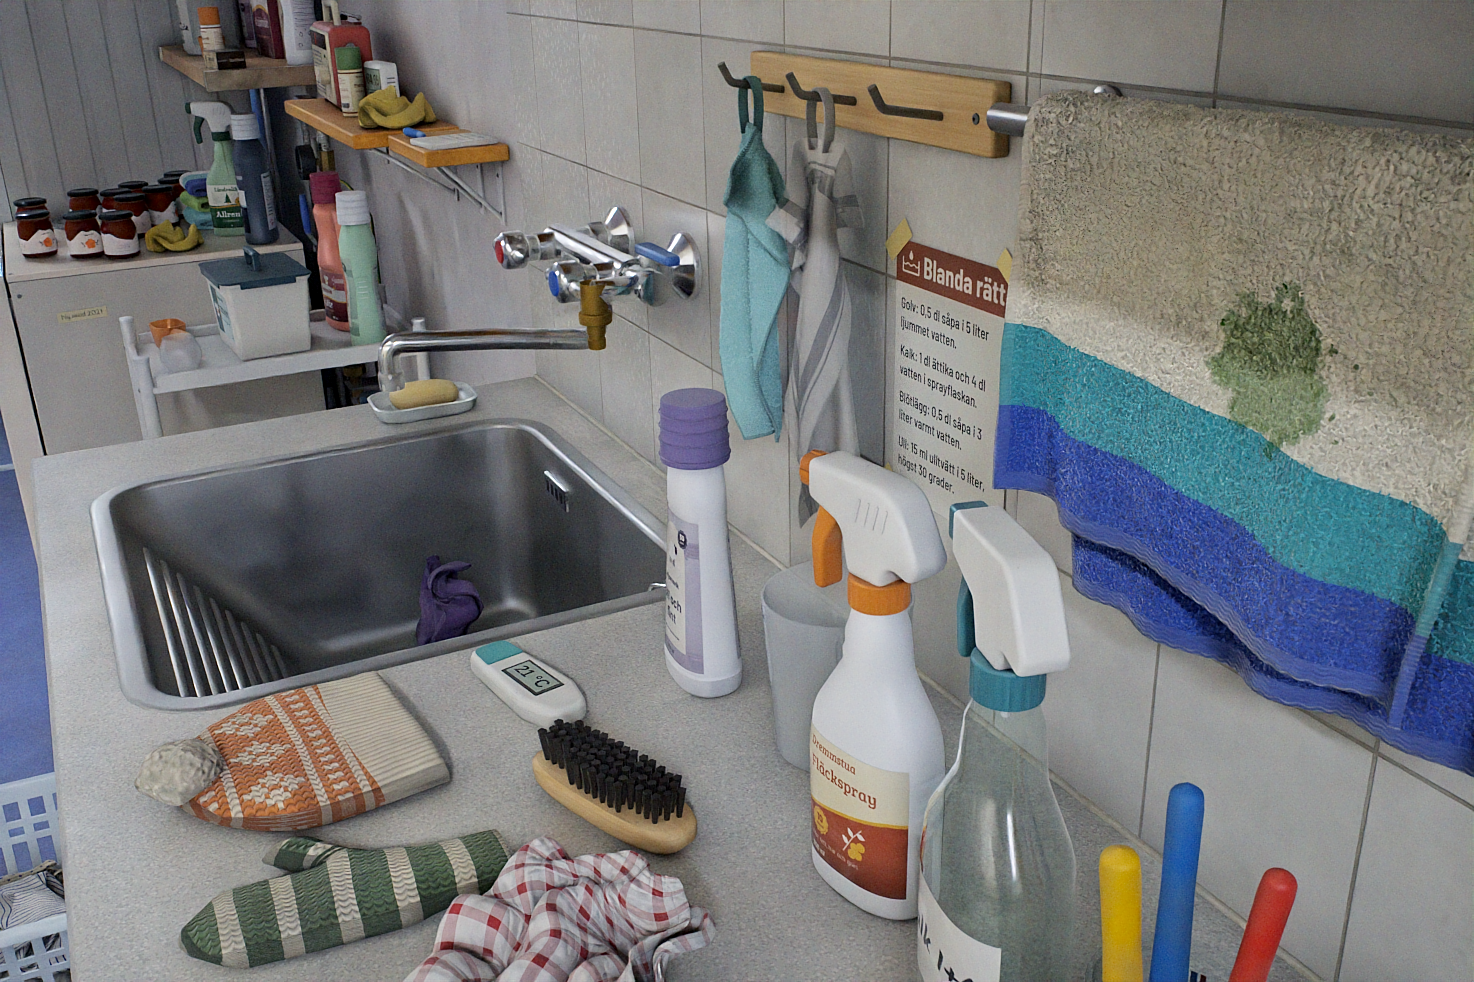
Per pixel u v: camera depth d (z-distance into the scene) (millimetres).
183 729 1008
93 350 2595
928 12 890
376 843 876
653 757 960
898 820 765
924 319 961
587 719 1008
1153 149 633
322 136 2497
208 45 2517
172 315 2639
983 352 906
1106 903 549
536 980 690
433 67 1991
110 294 2577
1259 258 596
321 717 984
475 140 1736
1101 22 752
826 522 768
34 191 3007
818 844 823
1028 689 631
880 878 784
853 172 1009
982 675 634
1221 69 683
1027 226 721
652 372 1436
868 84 943
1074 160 677
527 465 1626
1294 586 591
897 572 721
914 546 711
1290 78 647
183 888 838
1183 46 702
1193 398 640
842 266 982
